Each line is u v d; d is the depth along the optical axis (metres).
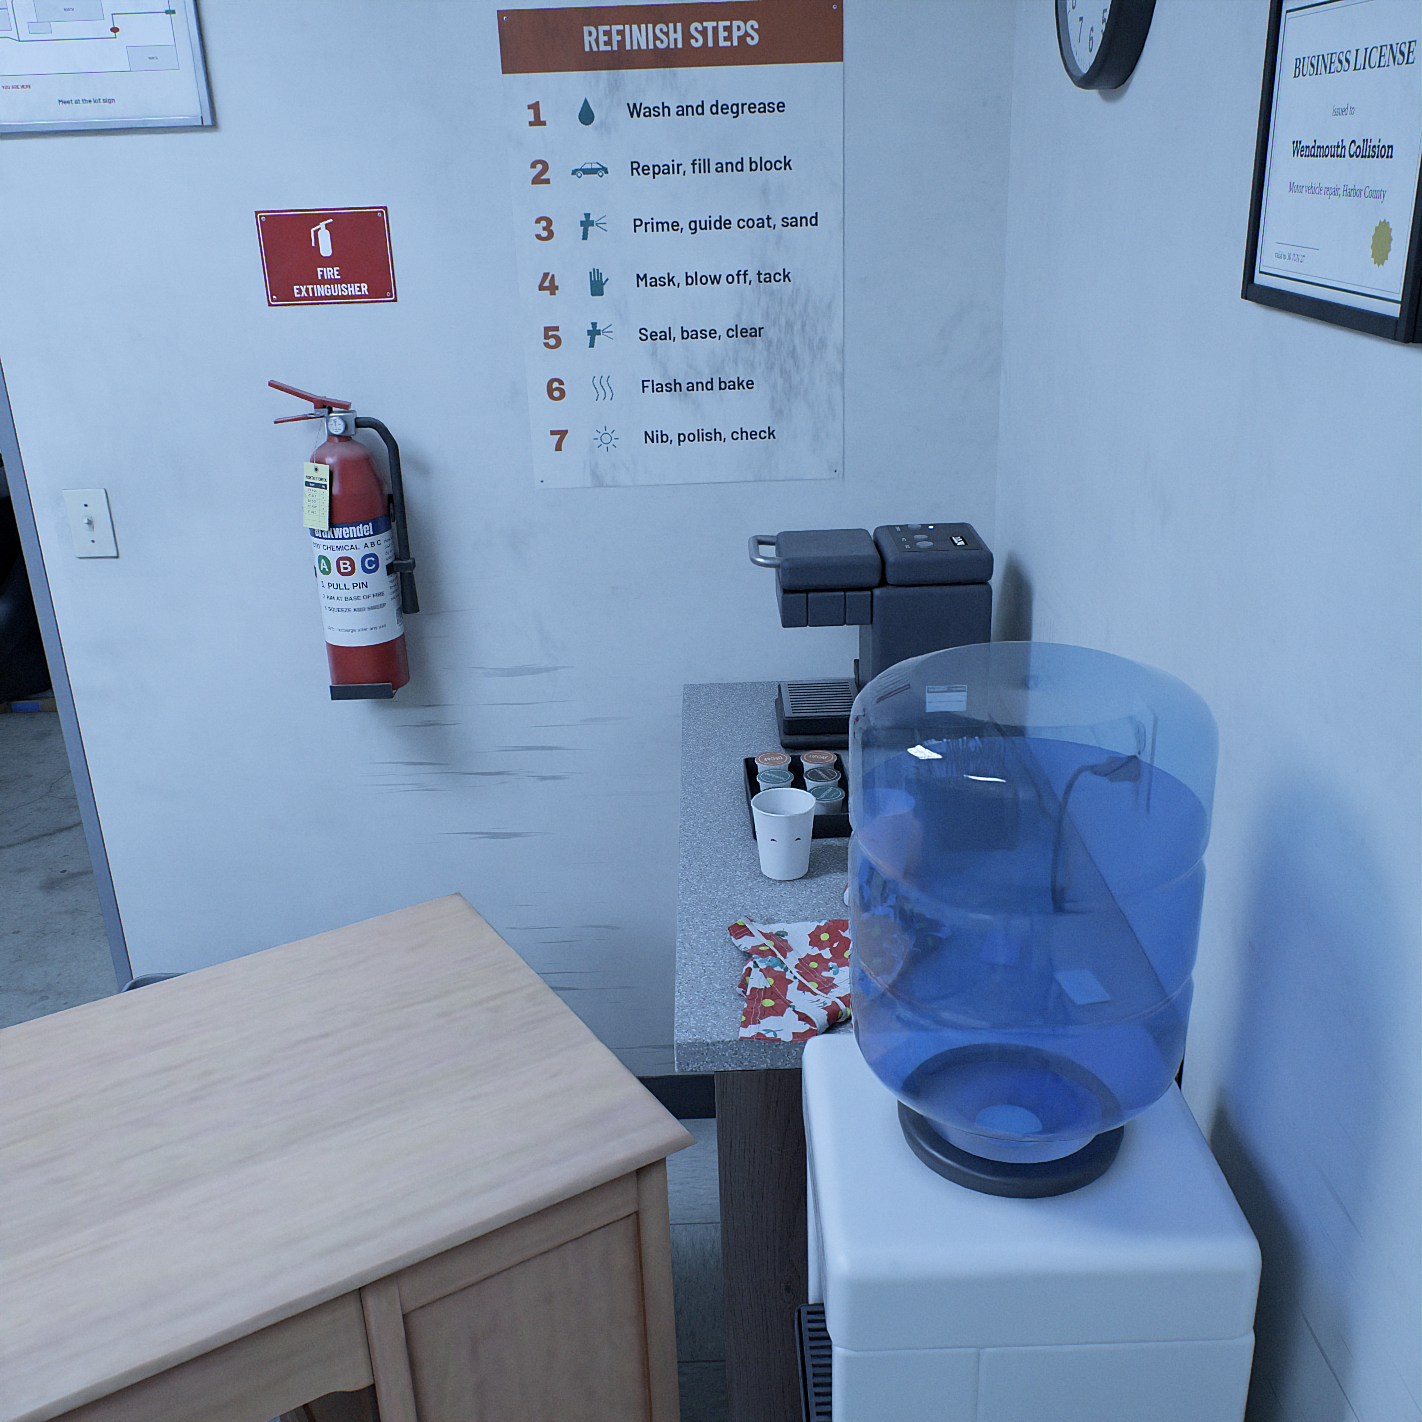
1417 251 0.901
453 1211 1.409
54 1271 1.351
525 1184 1.442
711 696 2.351
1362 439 1.015
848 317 2.211
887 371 2.242
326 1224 1.398
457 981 1.802
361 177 2.129
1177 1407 1.107
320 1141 1.517
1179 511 1.415
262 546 2.337
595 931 2.611
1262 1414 1.276
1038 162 1.949
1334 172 1.025
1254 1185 1.276
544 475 2.296
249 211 2.145
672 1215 2.513
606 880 2.572
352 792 2.503
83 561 2.343
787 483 2.307
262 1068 1.643
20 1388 1.222
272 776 2.490
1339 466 1.053
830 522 2.332
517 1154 1.486
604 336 2.216
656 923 2.606
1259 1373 1.280
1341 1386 1.106
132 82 2.070
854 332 2.220
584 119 2.100
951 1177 1.130
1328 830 1.094
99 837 2.530
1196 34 1.320
